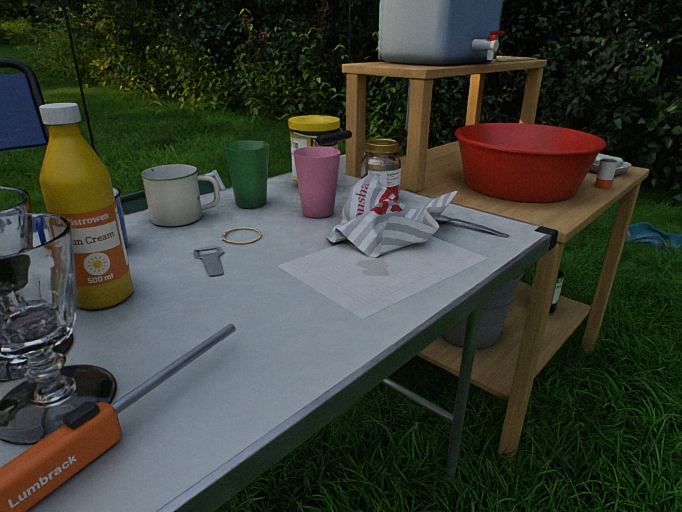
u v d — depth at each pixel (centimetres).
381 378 45.9
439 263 63.7
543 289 85.4
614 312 155.1
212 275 59.8
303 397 40.3
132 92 679.7
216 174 146.4
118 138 394.4
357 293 56.3
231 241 69.0
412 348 48.9
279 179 99.1
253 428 37.1
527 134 110.5
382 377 46.0
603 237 208.6
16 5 4345.4
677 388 120.0
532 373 94.0
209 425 37.3
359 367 44.0
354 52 430.2
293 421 37.7
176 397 40.1
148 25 675.5
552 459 99.8
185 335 48.3
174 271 61.1
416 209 79.9
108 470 33.3
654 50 245.2
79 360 44.5
